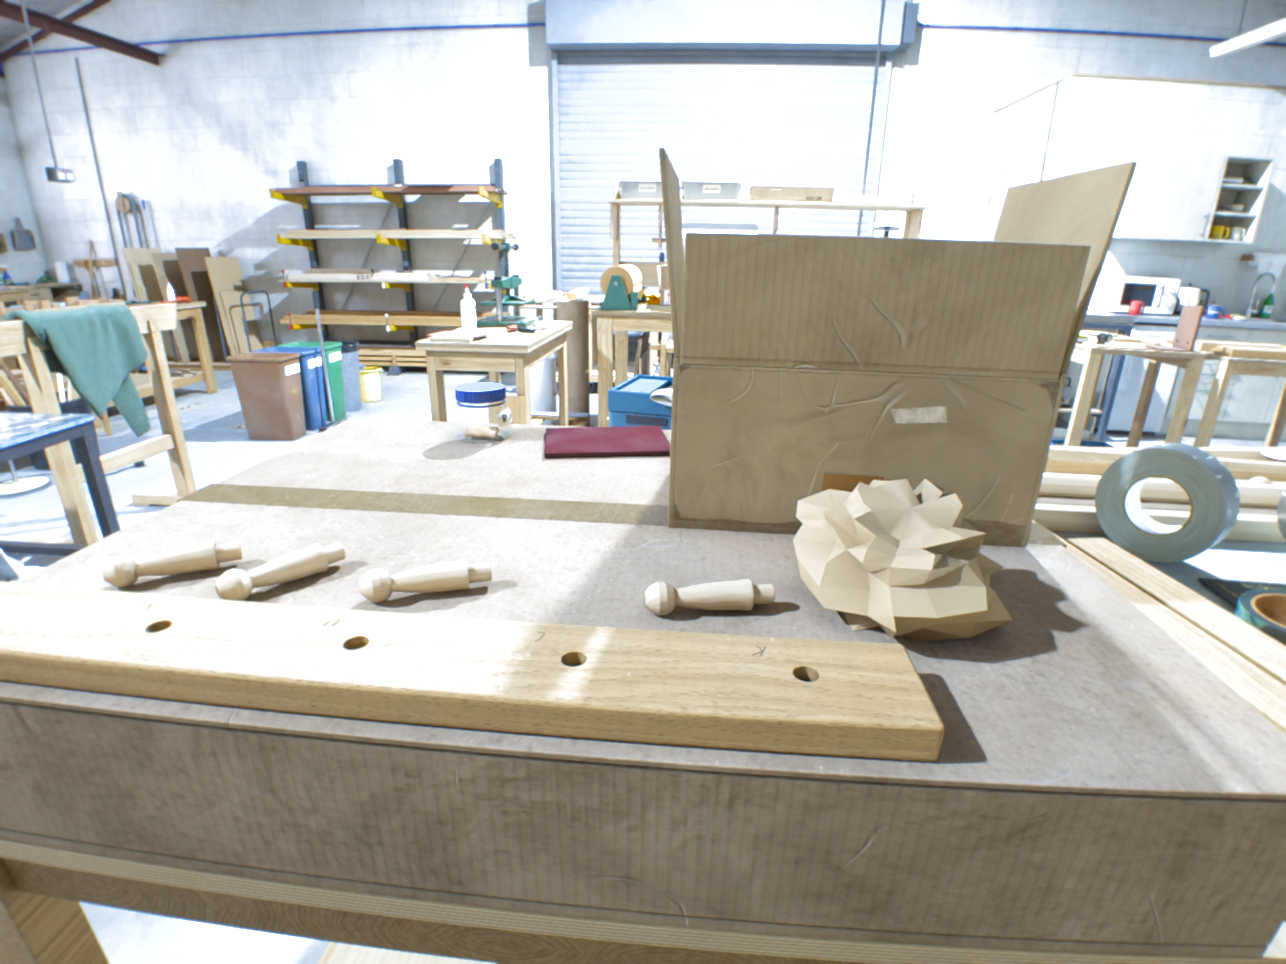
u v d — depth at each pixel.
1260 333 4.495
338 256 6.805
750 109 5.969
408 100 6.210
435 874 0.338
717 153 6.119
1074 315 0.470
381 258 6.775
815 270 0.465
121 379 2.676
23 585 0.391
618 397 1.046
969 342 0.474
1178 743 0.308
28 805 0.353
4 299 6.020
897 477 0.517
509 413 0.803
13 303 6.442
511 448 0.766
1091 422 4.855
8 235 6.633
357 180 6.515
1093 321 4.357
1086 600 0.444
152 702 0.325
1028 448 0.497
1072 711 0.332
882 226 4.472
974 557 0.395
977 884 0.309
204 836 0.346
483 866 0.333
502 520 0.561
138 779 0.335
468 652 0.338
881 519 0.403
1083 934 0.316
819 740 0.297
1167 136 4.585
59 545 2.214
